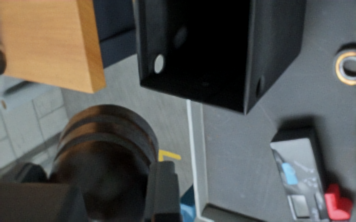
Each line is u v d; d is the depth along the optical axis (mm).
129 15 508
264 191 369
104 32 469
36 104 1885
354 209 314
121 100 1763
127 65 1633
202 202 416
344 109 281
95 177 146
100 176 147
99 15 454
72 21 409
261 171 359
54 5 417
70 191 85
